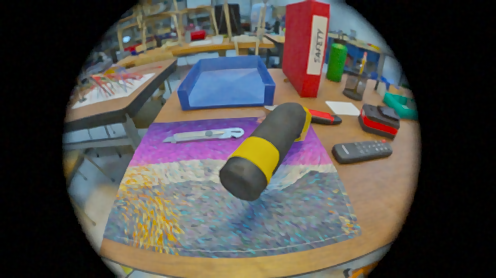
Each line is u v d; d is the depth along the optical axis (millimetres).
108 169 1259
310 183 261
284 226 211
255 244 195
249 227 213
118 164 1306
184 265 173
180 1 4393
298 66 475
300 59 449
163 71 829
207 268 172
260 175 124
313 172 277
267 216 224
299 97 488
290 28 488
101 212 937
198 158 310
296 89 520
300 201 238
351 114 420
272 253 184
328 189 250
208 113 427
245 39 1473
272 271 167
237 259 181
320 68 420
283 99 476
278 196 247
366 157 282
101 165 1294
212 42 1526
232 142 340
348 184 254
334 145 305
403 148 311
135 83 705
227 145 334
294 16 426
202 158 310
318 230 202
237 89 524
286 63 602
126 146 1489
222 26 1795
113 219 207
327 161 294
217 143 339
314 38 360
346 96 509
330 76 609
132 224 208
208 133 346
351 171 274
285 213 226
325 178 266
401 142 329
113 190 1096
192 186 264
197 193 254
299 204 235
